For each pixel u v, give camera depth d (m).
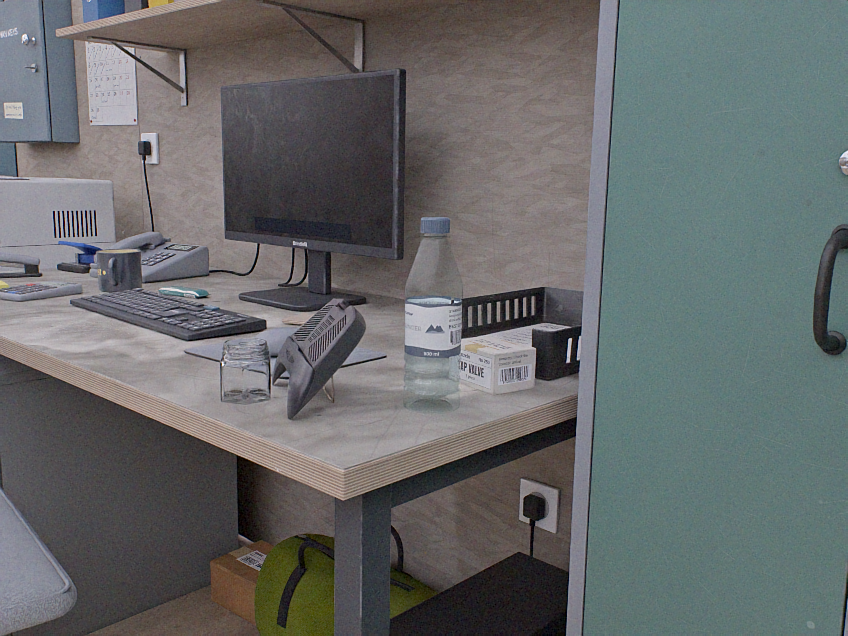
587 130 1.350
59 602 1.063
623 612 0.876
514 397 0.956
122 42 2.024
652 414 0.824
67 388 1.674
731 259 0.751
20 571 1.102
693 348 0.786
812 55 0.685
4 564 1.120
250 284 1.861
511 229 1.481
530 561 1.370
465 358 1.003
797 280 0.713
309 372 0.842
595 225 0.844
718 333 0.767
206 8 1.597
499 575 1.320
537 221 1.440
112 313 1.406
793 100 0.699
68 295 1.652
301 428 0.826
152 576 1.877
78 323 1.360
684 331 0.790
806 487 0.728
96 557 1.772
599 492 0.879
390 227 1.431
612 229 0.831
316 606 1.562
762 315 0.737
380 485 0.752
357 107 1.454
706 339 0.776
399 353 1.178
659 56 0.776
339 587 0.804
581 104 1.353
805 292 0.710
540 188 1.427
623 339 0.837
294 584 1.605
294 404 0.843
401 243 1.436
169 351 1.164
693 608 0.818
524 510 1.492
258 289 1.786
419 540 1.746
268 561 1.676
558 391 0.986
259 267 2.036
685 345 0.791
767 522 0.756
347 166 1.490
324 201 1.546
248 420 0.850
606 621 0.892
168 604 1.906
